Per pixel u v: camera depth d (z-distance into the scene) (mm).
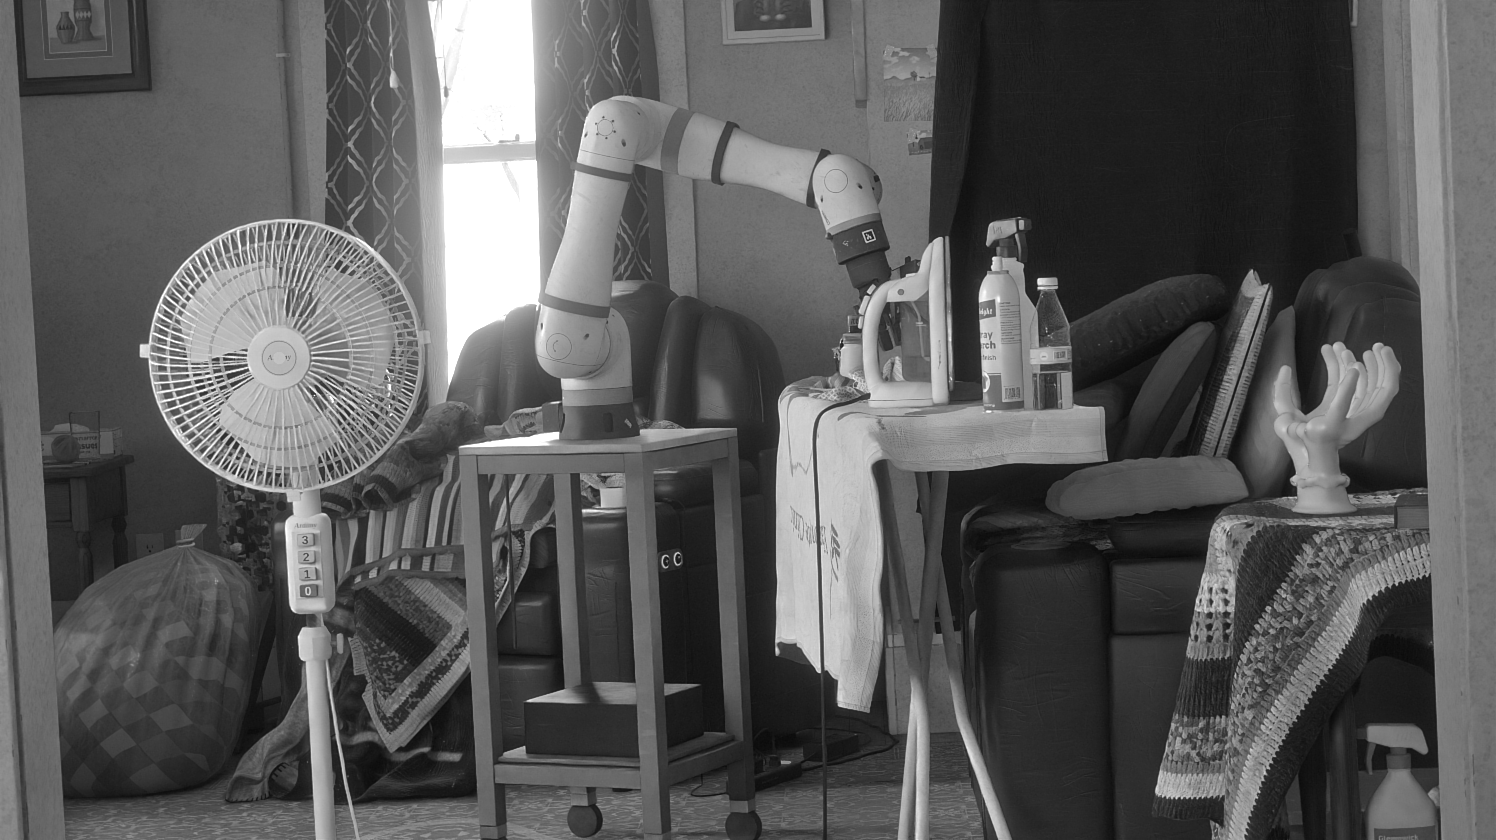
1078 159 7485
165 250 8149
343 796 7006
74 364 8173
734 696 6258
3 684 3145
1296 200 7456
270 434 5382
